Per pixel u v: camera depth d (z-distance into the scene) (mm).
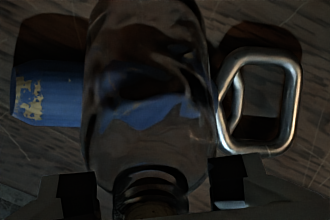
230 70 404
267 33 422
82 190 224
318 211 182
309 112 435
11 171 407
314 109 435
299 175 441
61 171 413
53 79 373
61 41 400
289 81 416
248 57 406
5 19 393
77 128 410
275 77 427
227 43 418
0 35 394
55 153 410
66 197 221
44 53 400
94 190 233
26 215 212
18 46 396
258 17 419
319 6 425
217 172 226
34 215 212
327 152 442
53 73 374
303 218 180
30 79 371
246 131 430
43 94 370
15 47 396
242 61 405
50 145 409
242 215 184
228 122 413
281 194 208
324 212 181
